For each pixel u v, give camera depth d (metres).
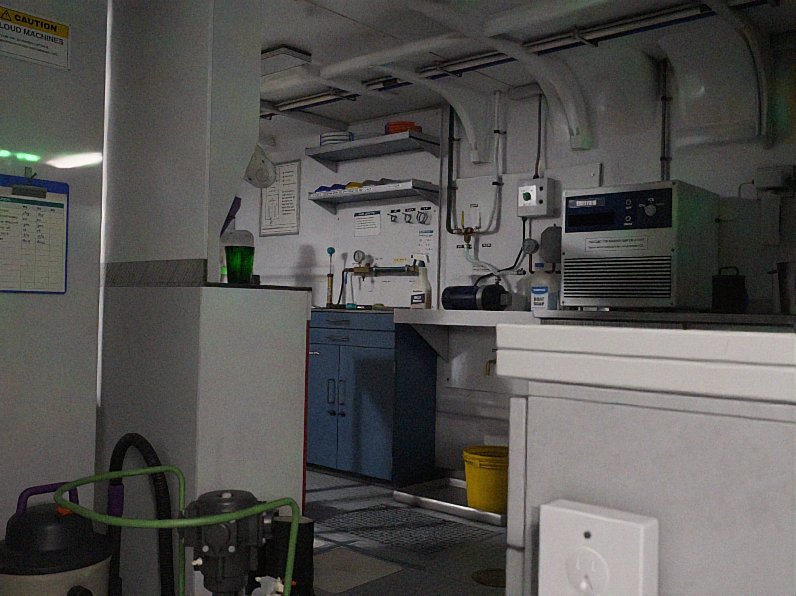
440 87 3.558
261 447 2.147
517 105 3.722
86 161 2.274
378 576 2.582
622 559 0.564
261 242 4.973
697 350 0.566
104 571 1.973
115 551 2.102
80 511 0.977
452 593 2.448
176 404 2.065
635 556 0.558
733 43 2.919
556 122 3.558
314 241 4.643
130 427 2.215
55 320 2.208
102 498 2.308
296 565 1.881
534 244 3.516
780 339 0.529
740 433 0.545
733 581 0.545
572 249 2.996
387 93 3.763
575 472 0.628
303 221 4.713
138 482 2.179
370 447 3.841
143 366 2.178
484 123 3.814
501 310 3.598
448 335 3.931
